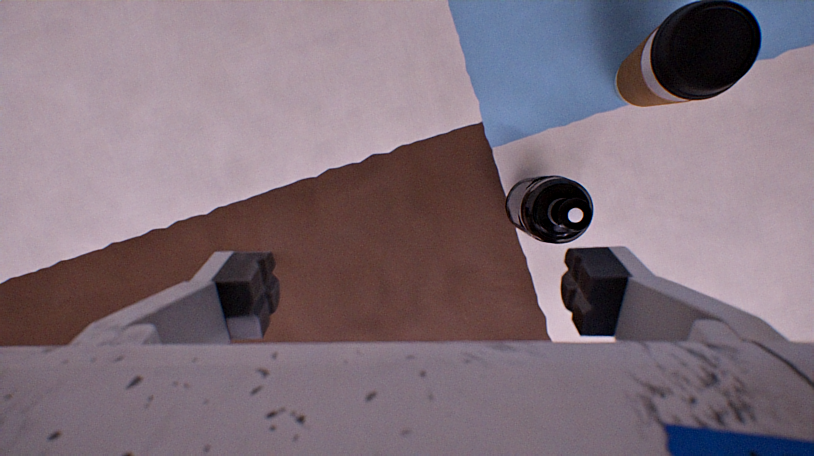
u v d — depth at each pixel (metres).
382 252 0.425
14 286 0.460
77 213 0.445
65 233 0.449
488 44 0.396
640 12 0.384
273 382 0.059
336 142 0.417
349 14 0.403
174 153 0.430
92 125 0.434
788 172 0.389
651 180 0.398
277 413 0.054
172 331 0.092
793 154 0.387
